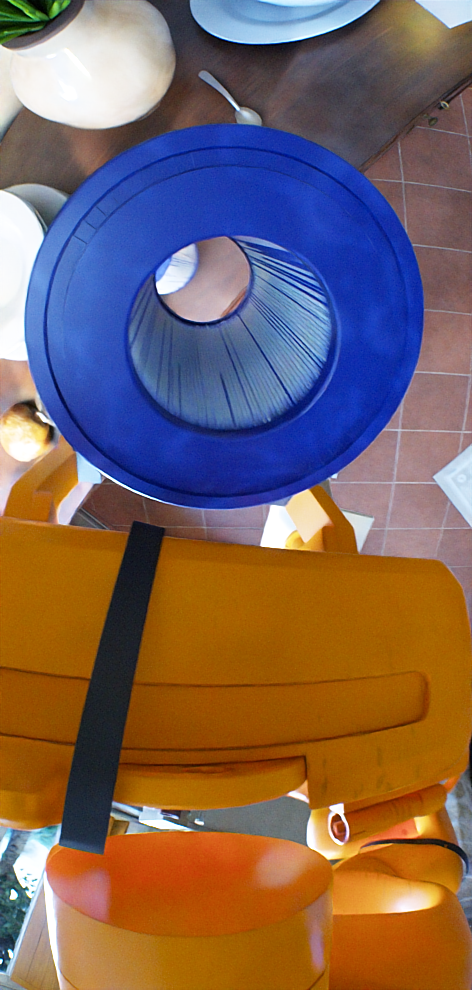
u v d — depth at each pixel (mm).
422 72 252
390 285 82
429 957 54
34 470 107
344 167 62
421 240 1091
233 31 250
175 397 117
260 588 99
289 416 105
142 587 87
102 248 70
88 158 391
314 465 116
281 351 133
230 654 88
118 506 1911
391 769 81
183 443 105
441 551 1745
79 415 96
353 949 70
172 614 90
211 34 267
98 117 276
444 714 93
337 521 128
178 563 97
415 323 87
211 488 117
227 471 112
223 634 90
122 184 62
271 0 192
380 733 86
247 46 276
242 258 452
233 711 84
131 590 86
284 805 2370
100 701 67
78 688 77
